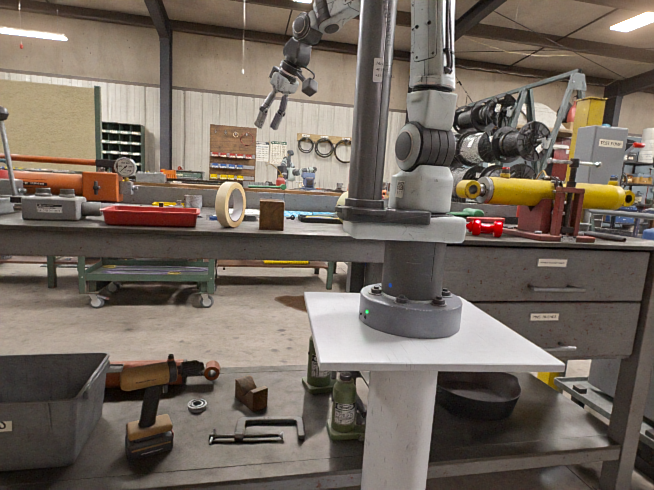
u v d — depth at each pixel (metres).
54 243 0.895
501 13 6.396
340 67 7.935
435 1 0.606
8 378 1.270
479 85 8.573
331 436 1.269
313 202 1.713
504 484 1.412
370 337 0.619
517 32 7.026
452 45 0.631
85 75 7.102
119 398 1.429
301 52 0.812
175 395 1.471
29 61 6.896
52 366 1.294
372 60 0.574
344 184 8.224
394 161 8.349
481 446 1.283
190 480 1.066
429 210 0.632
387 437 0.687
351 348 0.573
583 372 2.362
